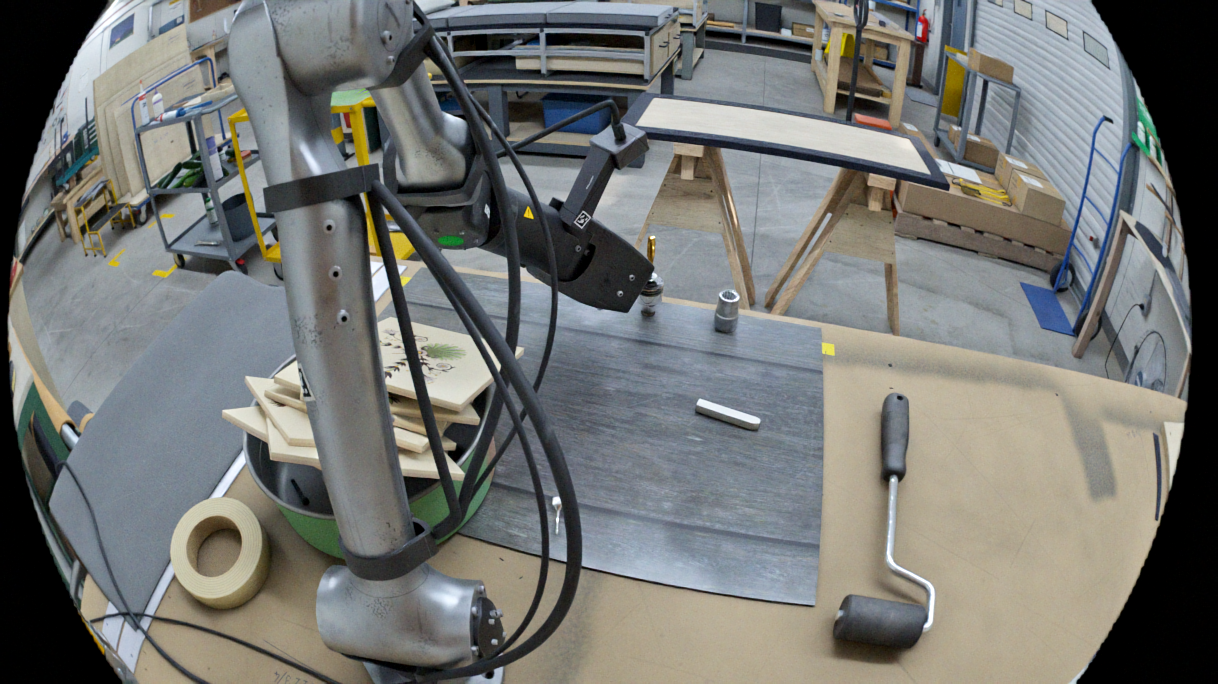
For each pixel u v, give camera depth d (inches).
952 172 109.75
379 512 11.24
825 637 16.39
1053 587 15.61
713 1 282.72
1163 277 44.47
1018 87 116.27
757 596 17.82
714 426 24.02
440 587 12.72
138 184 126.05
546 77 124.79
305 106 8.92
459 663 12.13
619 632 17.12
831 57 163.26
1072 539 17.17
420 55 10.87
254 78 7.90
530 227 21.58
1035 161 119.49
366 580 11.76
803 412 24.48
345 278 9.70
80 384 73.88
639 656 16.41
